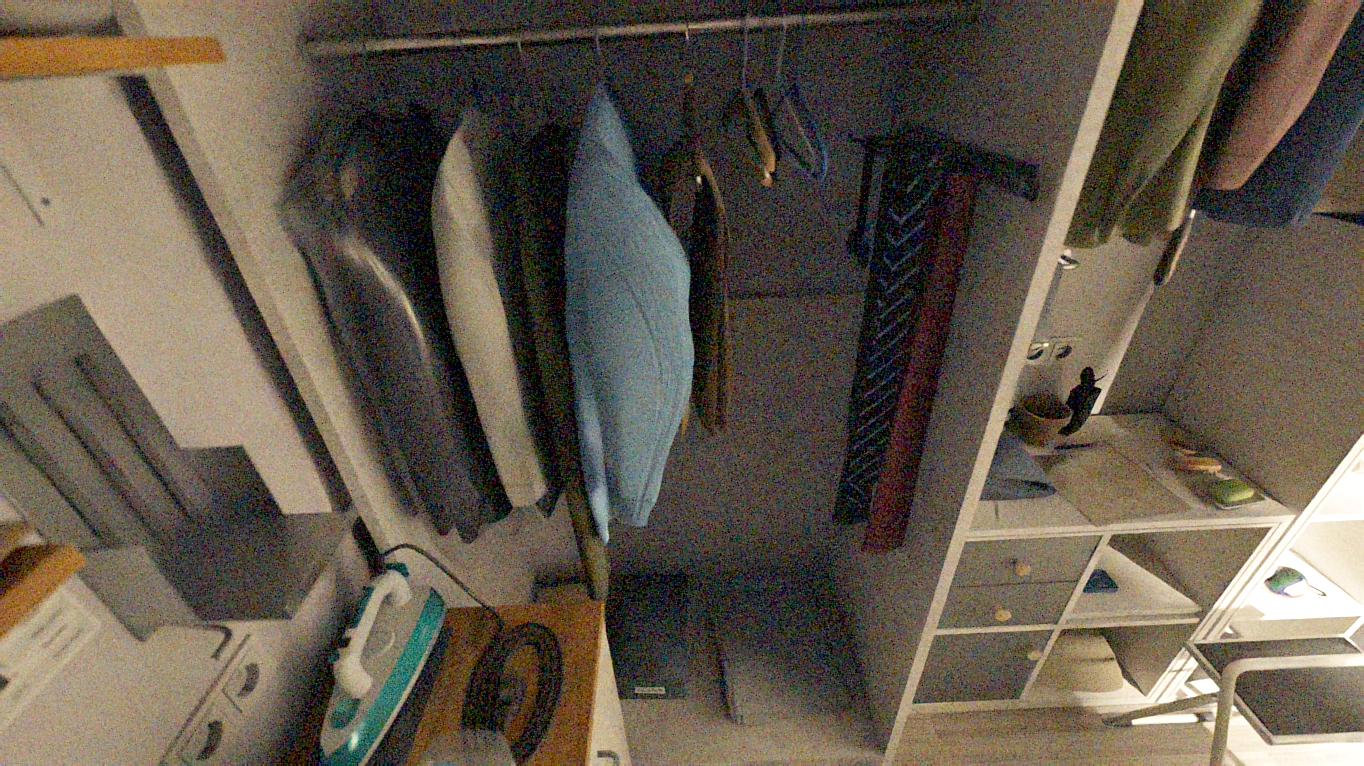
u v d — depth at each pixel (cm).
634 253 67.4
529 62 104.4
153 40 43.0
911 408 88.4
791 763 137.7
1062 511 120.9
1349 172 78.5
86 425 52.6
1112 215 72.4
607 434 82.1
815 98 108.3
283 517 68.3
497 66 104.6
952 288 77.7
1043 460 134.2
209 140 61.2
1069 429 140.4
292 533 65.9
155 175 62.6
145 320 60.5
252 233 66.7
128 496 56.3
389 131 77.7
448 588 115.2
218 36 63.2
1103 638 160.5
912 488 98.0
